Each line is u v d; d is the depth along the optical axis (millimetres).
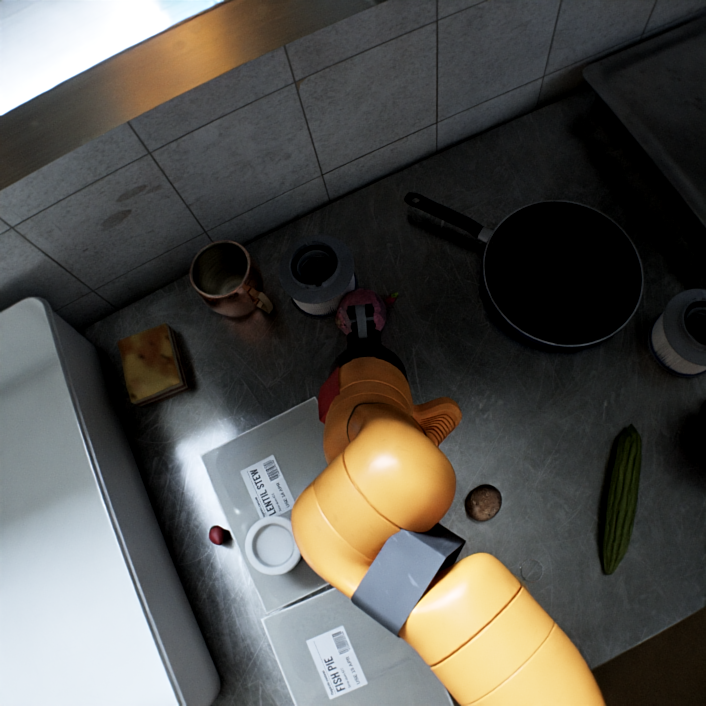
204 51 213
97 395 785
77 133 219
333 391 458
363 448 320
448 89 809
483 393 782
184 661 631
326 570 316
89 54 198
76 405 693
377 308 771
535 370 782
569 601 685
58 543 794
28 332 802
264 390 826
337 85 713
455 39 723
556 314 794
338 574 313
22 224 676
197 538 773
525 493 734
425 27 683
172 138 671
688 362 704
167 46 203
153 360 818
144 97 219
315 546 320
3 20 213
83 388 744
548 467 740
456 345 808
